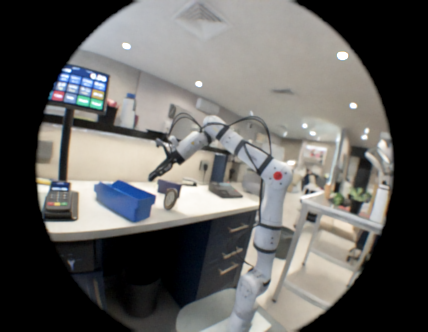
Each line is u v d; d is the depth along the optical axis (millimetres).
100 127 681
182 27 1906
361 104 2716
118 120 3441
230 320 577
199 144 609
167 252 1096
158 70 3415
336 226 1775
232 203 971
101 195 599
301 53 1929
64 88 456
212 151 1180
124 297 791
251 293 514
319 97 3057
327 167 7181
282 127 6909
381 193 737
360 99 2549
